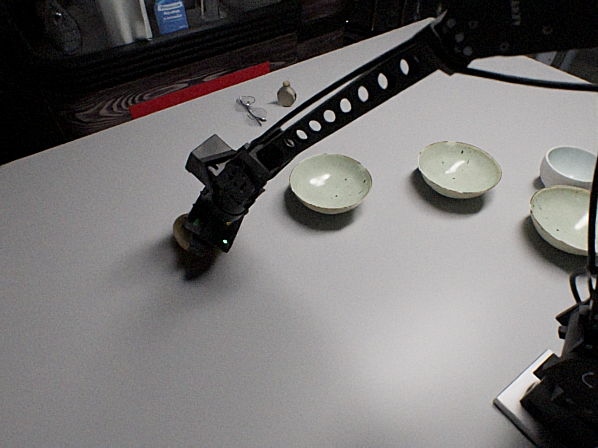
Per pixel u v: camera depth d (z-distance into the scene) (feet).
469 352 2.043
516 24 0.877
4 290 2.333
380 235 2.575
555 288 2.291
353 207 2.533
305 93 3.755
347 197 2.728
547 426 1.748
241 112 3.554
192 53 4.181
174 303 2.259
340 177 2.830
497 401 1.848
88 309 2.241
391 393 1.912
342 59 4.201
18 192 2.894
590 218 1.274
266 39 4.613
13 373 2.002
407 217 2.677
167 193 2.866
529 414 1.795
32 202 2.823
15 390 1.946
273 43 4.697
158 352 2.066
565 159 2.838
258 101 3.672
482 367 1.990
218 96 3.740
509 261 2.423
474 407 1.865
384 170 3.001
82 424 1.838
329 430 1.807
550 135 3.265
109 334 2.137
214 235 2.203
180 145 3.243
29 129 5.836
